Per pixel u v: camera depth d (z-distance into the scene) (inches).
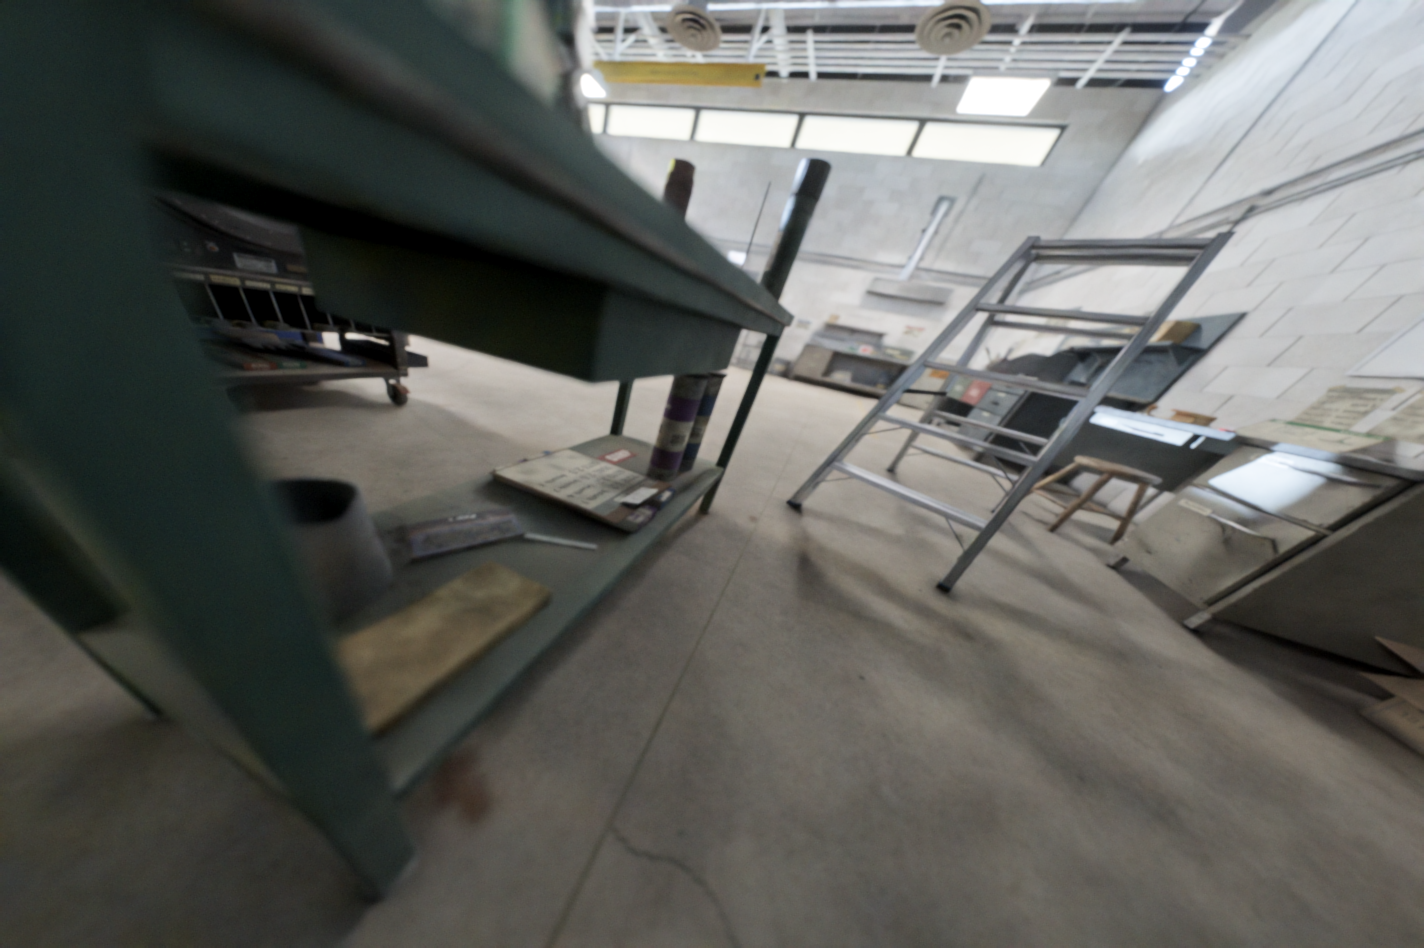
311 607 6.03
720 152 226.47
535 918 13.86
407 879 14.12
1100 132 172.06
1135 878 18.84
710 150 227.83
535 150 5.51
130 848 13.54
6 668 17.84
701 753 20.36
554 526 25.48
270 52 3.34
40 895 12.28
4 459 3.59
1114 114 168.51
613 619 27.95
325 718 7.33
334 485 16.24
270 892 13.24
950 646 32.49
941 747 23.45
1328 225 73.42
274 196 12.99
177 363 3.66
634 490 30.44
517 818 16.38
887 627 33.21
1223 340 82.44
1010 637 35.34
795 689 25.33
